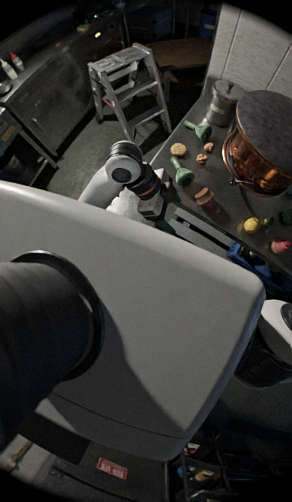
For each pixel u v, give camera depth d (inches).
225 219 24.55
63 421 3.97
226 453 44.45
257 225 22.23
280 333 5.46
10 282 2.46
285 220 23.11
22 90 32.58
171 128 57.94
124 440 3.84
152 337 4.05
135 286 4.17
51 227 4.41
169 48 47.26
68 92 45.91
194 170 25.40
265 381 5.79
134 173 11.81
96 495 17.54
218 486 34.66
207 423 52.11
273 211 24.16
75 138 64.46
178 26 69.07
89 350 4.09
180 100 63.20
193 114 26.26
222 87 19.74
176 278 4.14
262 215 24.24
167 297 4.11
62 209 4.47
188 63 45.88
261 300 4.08
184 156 25.68
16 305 2.11
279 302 6.82
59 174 63.42
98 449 29.86
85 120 65.04
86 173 62.61
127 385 3.97
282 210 24.07
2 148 37.34
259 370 5.78
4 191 4.70
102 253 4.27
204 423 52.20
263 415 50.54
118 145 11.37
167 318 4.07
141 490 21.92
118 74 43.00
